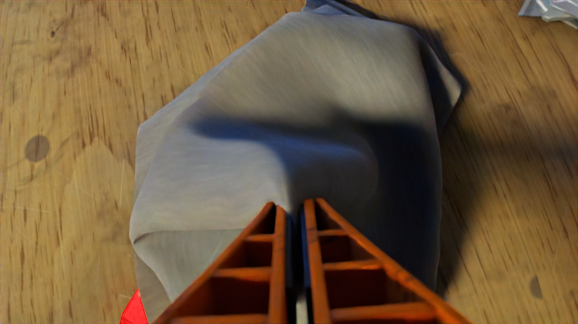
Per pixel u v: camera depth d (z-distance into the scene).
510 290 0.166
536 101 0.195
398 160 0.174
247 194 0.104
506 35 0.208
